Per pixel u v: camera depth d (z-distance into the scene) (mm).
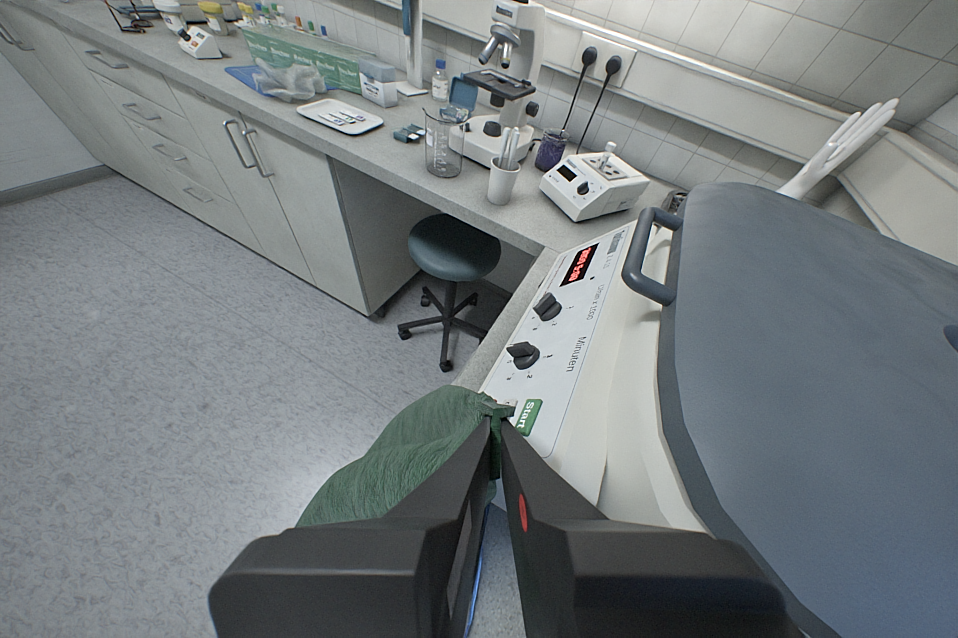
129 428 1000
